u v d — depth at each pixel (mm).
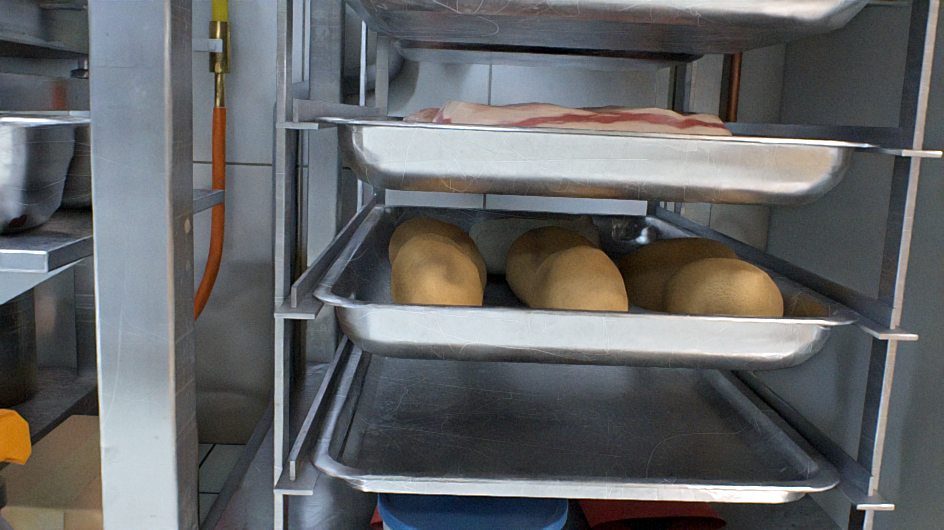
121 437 443
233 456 1202
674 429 648
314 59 1078
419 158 480
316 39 1074
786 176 488
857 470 517
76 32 932
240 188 1184
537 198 1197
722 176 487
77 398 1021
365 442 596
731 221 1209
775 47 1171
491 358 510
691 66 940
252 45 1152
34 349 1019
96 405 1070
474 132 476
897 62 874
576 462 578
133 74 413
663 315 485
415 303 488
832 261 1007
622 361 512
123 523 451
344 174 1184
